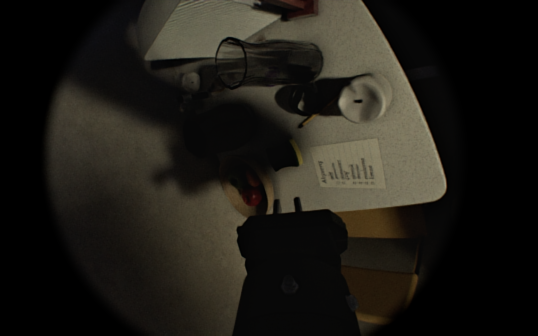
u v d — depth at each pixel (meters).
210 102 0.667
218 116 0.409
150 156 0.642
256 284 0.124
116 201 0.545
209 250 0.670
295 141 0.467
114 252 0.503
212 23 0.331
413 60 0.602
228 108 0.482
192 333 0.548
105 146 0.565
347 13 0.289
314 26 0.336
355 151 0.370
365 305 0.444
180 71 0.740
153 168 0.637
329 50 0.335
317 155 0.436
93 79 0.585
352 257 0.871
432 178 0.285
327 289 0.110
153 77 0.722
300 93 0.393
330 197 0.452
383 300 0.426
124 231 0.535
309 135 0.433
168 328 0.515
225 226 0.731
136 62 0.694
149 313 0.501
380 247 0.832
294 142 0.466
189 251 0.630
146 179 0.615
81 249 0.452
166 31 0.313
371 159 0.352
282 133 0.487
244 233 0.201
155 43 0.342
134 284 0.506
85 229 0.474
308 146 0.446
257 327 0.094
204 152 0.455
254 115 0.529
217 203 0.738
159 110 0.703
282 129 0.482
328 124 0.392
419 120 0.274
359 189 0.392
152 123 0.675
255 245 0.177
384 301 0.421
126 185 0.574
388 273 0.490
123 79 0.649
